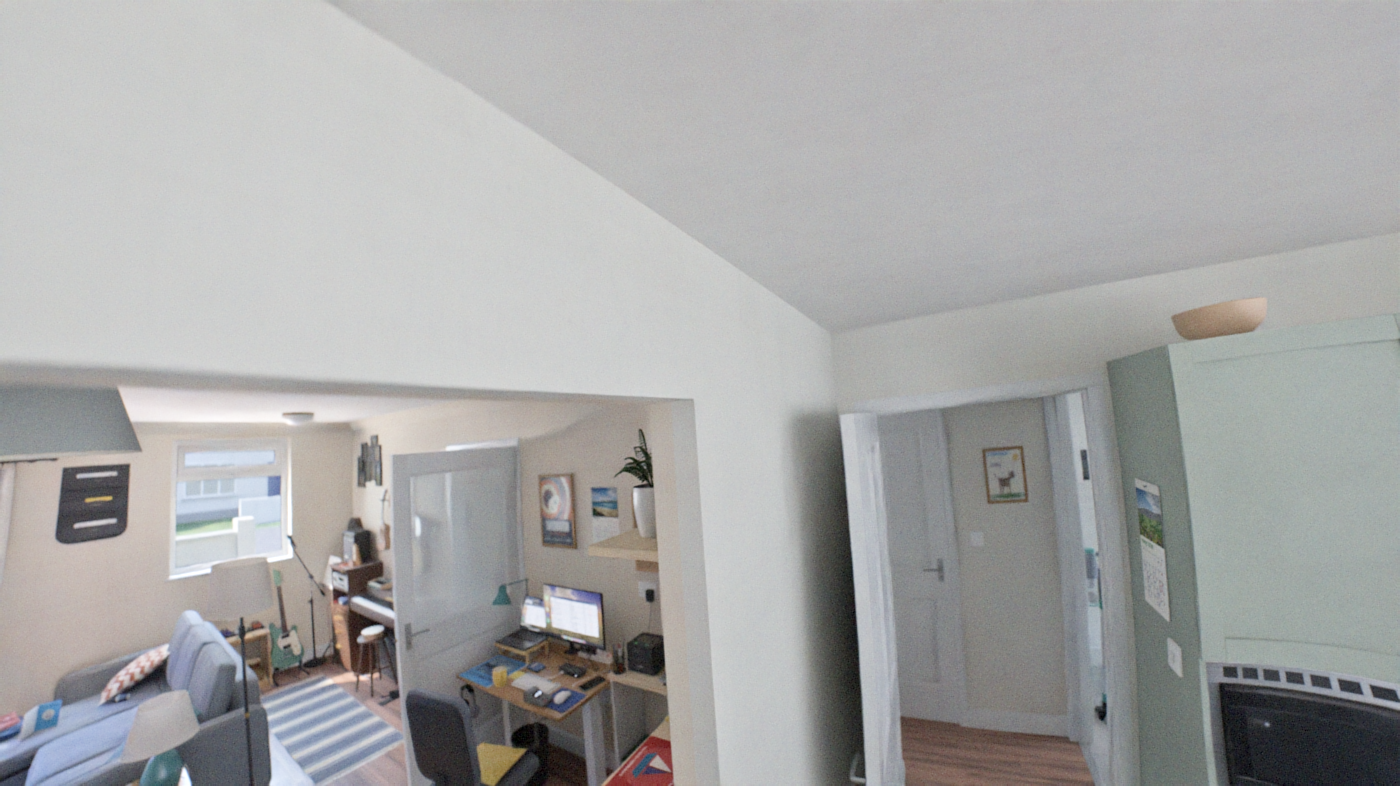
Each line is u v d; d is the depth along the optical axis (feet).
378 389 1.449
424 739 6.278
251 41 1.038
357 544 14.419
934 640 9.698
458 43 1.481
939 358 6.616
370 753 9.427
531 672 8.661
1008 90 1.924
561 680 8.313
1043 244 3.973
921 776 7.933
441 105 1.591
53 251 0.715
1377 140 2.289
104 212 0.778
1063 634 8.388
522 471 11.168
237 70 1.009
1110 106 2.008
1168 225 3.580
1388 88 1.856
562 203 2.142
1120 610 5.141
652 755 5.281
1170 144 2.319
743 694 3.210
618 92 1.833
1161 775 4.254
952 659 9.444
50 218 0.715
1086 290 5.668
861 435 4.691
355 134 1.300
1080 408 10.750
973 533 9.445
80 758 6.987
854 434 4.188
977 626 9.251
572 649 9.512
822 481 5.929
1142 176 2.710
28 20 0.719
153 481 11.103
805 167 2.526
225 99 0.985
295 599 14.085
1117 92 1.902
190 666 8.418
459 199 1.633
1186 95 1.888
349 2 1.240
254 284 1.034
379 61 1.380
